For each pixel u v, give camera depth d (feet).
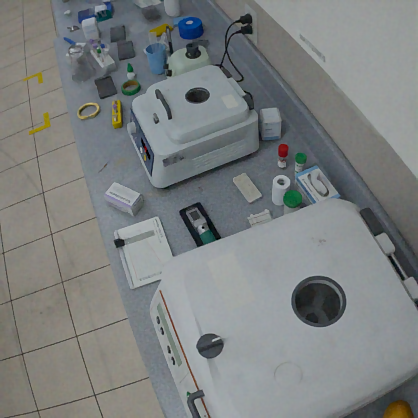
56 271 6.882
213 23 5.379
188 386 2.375
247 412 2.012
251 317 2.306
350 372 2.076
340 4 1.035
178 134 3.509
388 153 2.943
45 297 6.622
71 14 6.744
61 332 6.269
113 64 4.959
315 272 2.423
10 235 7.350
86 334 6.236
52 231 7.332
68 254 7.049
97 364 5.958
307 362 2.135
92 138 4.396
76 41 5.506
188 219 3.736
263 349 2.198
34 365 5.964
